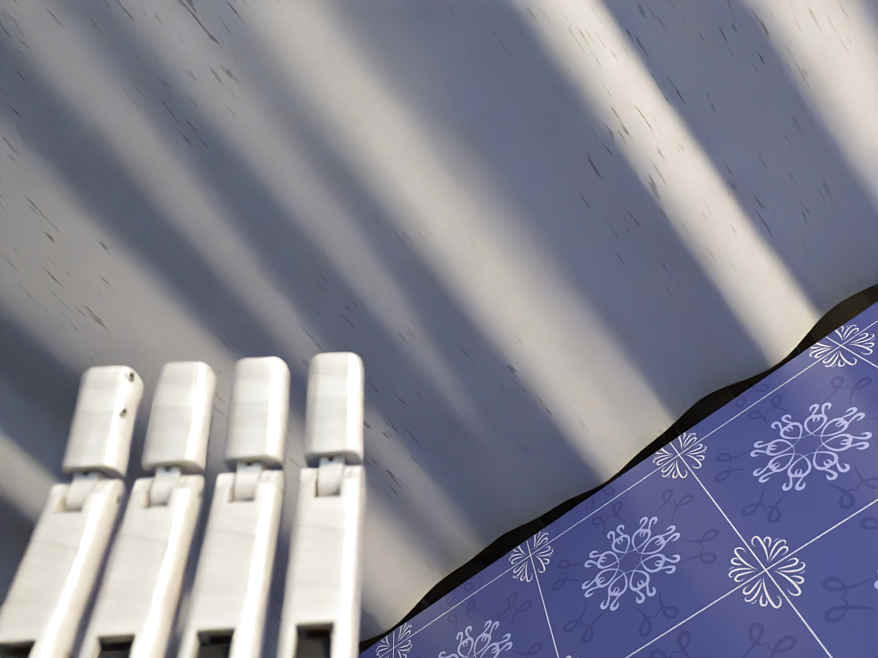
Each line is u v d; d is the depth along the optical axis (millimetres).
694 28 454
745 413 497
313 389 186
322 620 147
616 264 502
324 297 495
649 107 464
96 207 471
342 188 468
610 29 452
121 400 187
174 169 462
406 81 455
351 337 507
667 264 494
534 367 510
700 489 468
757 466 451
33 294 479
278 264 487
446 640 517
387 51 449
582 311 509
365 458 541
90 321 488
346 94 452
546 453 536
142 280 488
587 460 534
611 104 455
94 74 441
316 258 483
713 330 512
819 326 775
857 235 499
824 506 395
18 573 158
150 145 456
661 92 468
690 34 457
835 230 500
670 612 407
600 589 456
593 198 482
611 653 411
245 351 509
